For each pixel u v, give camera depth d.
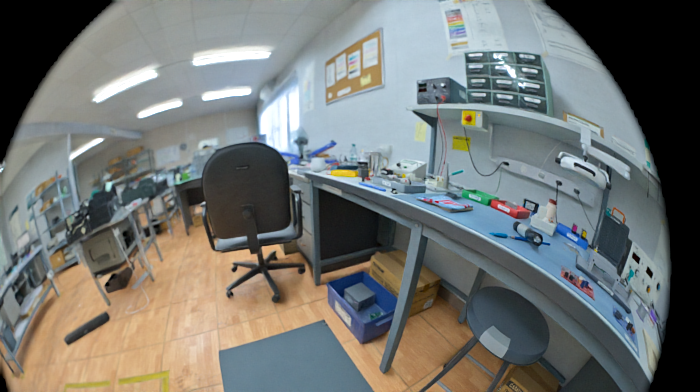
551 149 0.476
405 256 1.449
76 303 1.183
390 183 0.704
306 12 1.113
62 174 1.297
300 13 1.124
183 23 0.705
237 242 1.222
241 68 2.534
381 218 1.861
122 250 1.177
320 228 1.480
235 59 1.990
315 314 1.321
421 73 0.930
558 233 0.452
